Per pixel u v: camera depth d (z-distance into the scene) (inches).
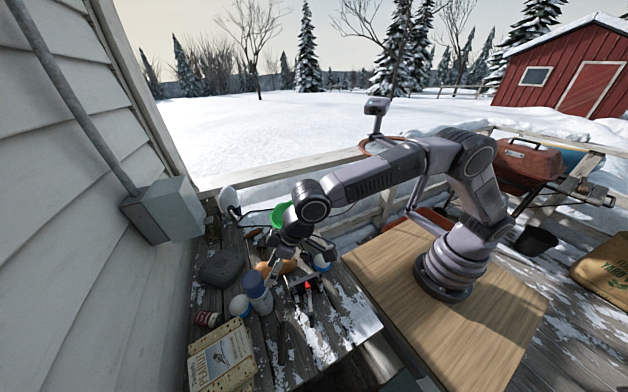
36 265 6.40
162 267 15.78
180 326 15.33
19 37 7.15
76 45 11.20
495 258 51.37
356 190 9.73
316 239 24.22
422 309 22.27
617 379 25.38
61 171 8.62
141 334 10.90
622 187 49.86
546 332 33.94
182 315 16.24
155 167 19.70
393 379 16.67
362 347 35.20
